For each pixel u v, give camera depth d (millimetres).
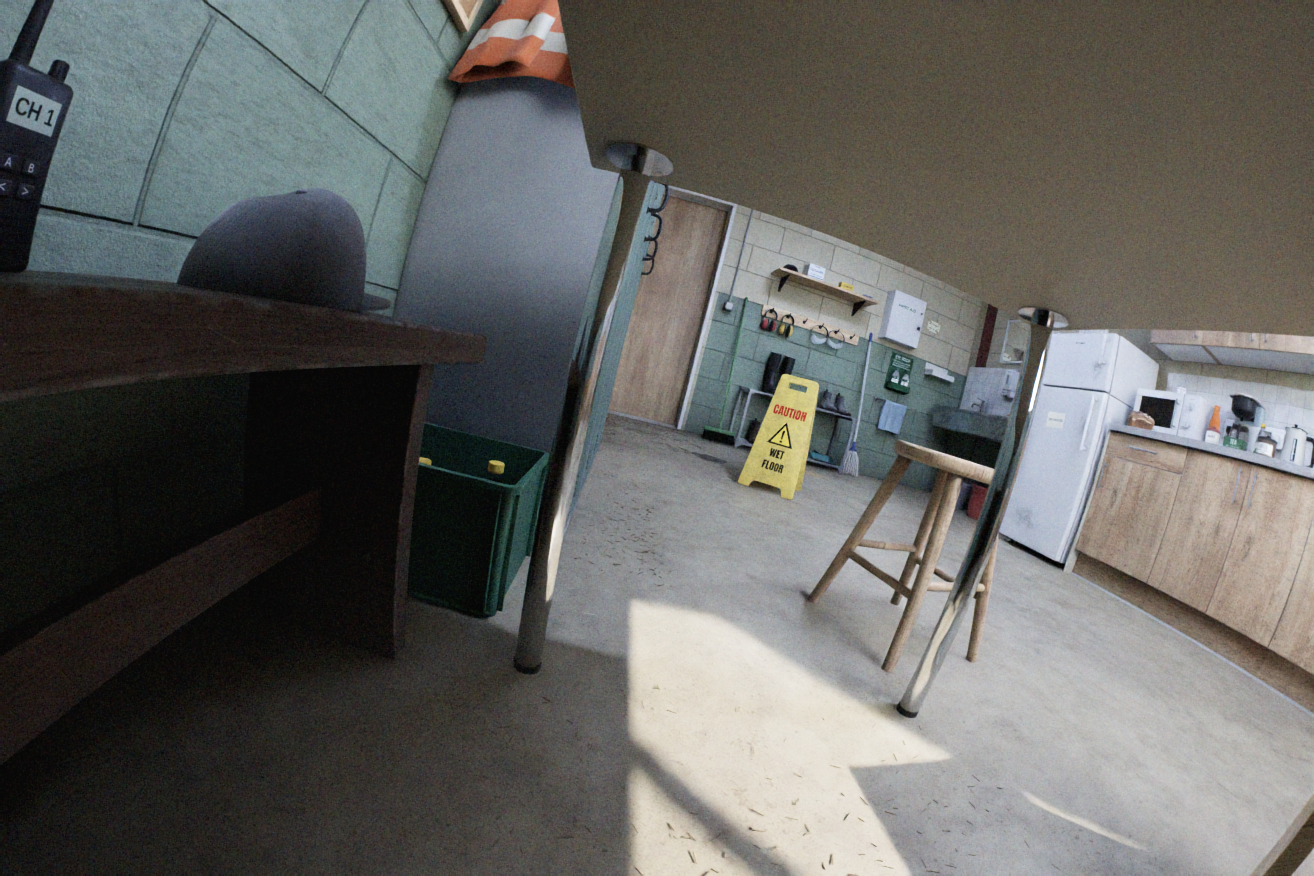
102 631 177
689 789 487
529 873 329
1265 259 179
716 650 826
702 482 2248
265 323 201
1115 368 2053
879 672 849
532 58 736
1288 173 98
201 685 358
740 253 3939
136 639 214
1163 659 1068
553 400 975
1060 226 354
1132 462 1860
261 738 344
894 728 669
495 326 937
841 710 704
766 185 526
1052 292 512
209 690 359
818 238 3956
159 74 196
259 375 476
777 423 2441
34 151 69
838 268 4018
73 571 237
